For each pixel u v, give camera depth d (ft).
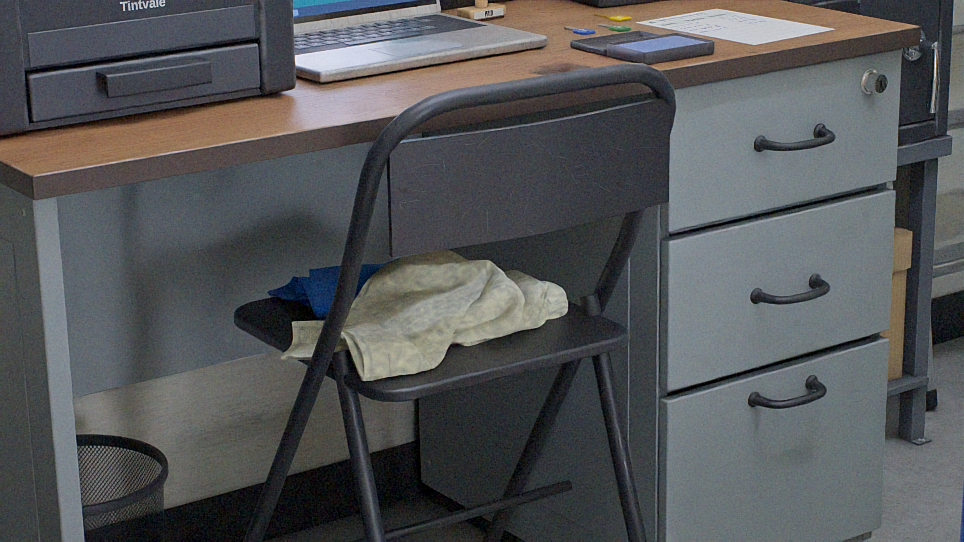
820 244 8.492
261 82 7.292
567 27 8.502
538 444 8.639
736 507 8.570
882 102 8.509
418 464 9.951
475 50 7.902
